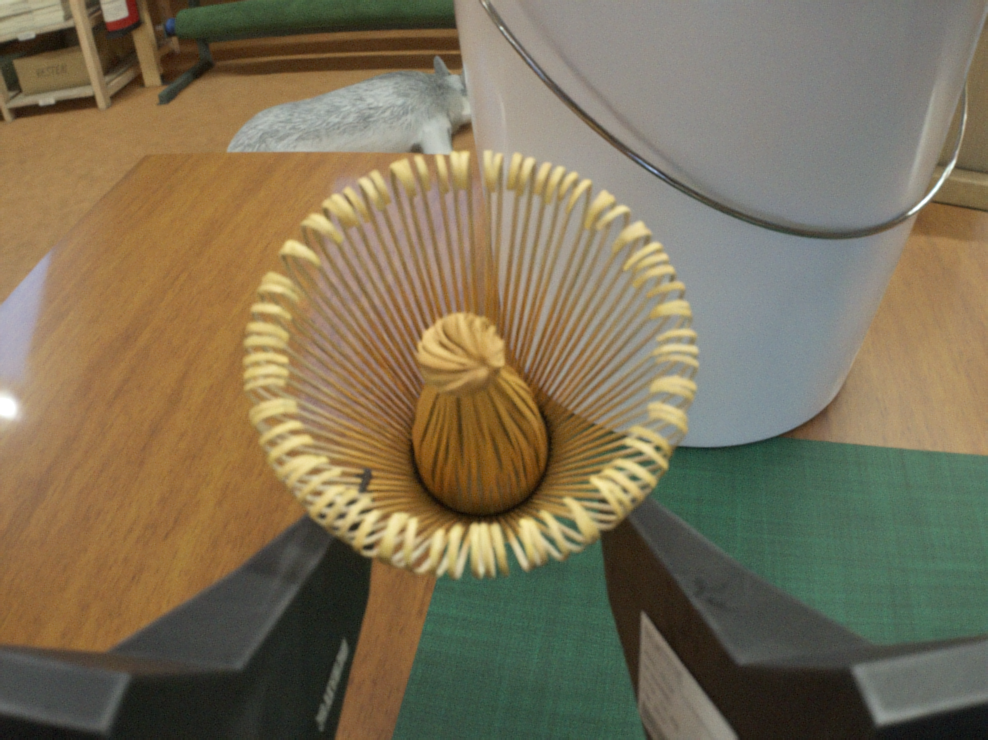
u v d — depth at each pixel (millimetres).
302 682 86
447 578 320
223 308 471
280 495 358
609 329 120
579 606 307
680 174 255
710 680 76
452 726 269
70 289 502
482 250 503
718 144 242
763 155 241
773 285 285
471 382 92
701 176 253
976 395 382
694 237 273
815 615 77
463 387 92
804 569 311
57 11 2526
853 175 248
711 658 76
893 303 446
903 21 203
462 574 322
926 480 341
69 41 3080
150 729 50
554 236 310
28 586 315
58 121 2810
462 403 100
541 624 302
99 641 295
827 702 52
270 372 91
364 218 101
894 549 313
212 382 420
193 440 387
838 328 317
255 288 485
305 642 87
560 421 142
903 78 221
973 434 361
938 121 249
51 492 360
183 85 2858
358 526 109
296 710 83
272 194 578
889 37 207
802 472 352
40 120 2863
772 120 231
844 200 257
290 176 598
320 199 566
